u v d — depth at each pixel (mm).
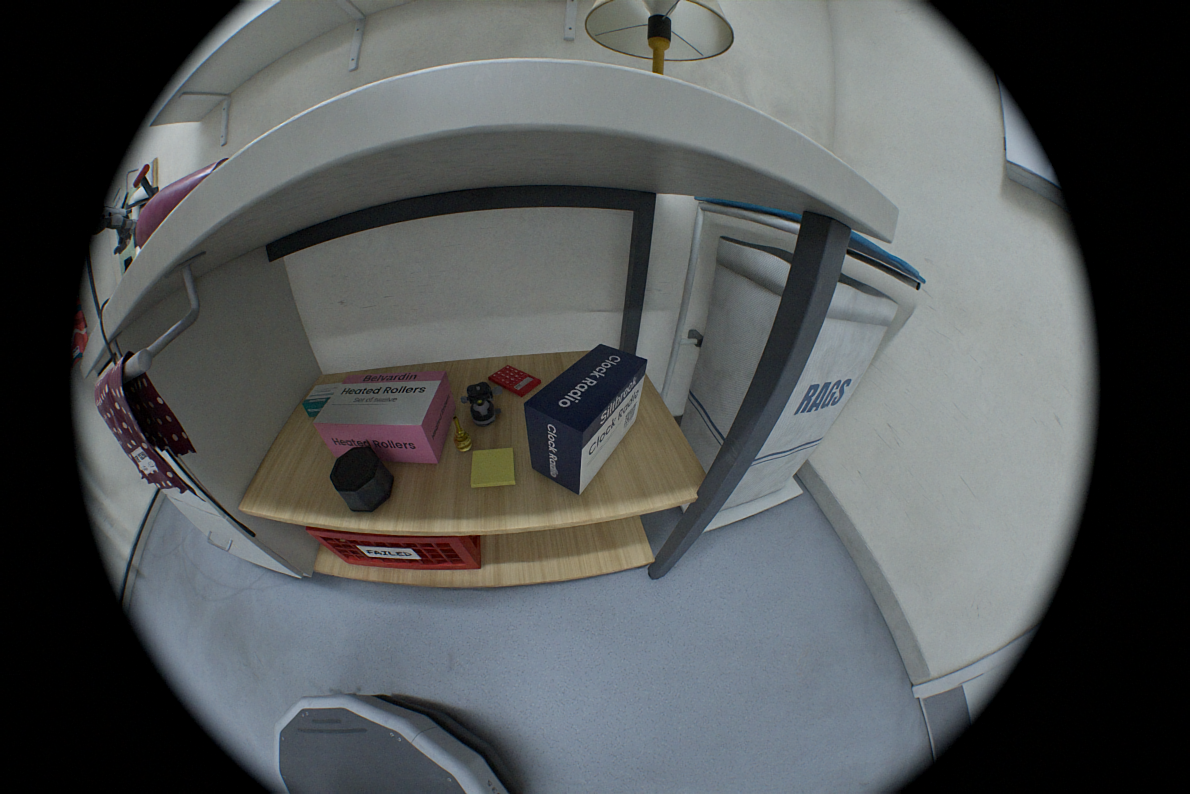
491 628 542
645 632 554
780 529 774
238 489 293
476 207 510
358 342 682
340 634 405
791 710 285
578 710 382
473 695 384
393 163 105
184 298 156
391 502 399
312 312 585
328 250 511
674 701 390
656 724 342
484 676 432
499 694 399
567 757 272
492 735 302
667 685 429
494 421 581
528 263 678
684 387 1037
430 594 587
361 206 347
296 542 438
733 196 283
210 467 223
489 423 568
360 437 424
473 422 574
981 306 218
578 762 261
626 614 598
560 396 419
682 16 192
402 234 556
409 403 460
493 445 528
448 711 332
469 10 235
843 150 497
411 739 164
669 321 857
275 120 222
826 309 225
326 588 498
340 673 310
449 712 330
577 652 511
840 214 136
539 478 475
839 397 577
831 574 598
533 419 409
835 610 493
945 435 357
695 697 391
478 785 121
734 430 355
